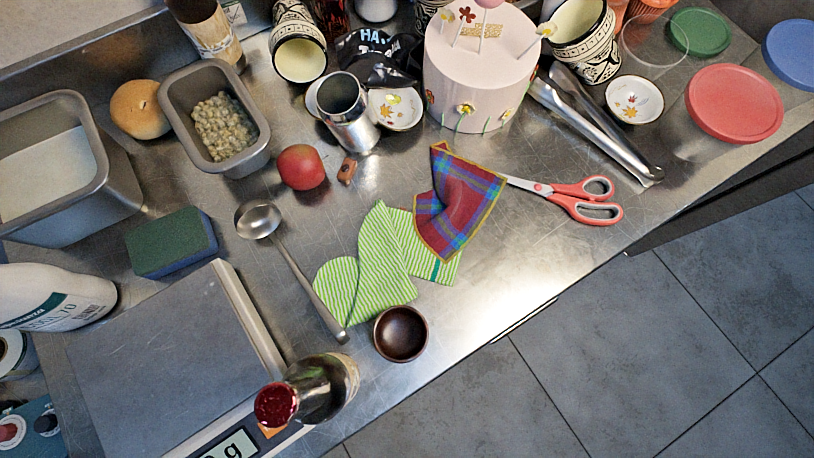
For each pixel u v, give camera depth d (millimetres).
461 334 463
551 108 547
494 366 1264
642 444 1195
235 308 417
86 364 397
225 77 516
